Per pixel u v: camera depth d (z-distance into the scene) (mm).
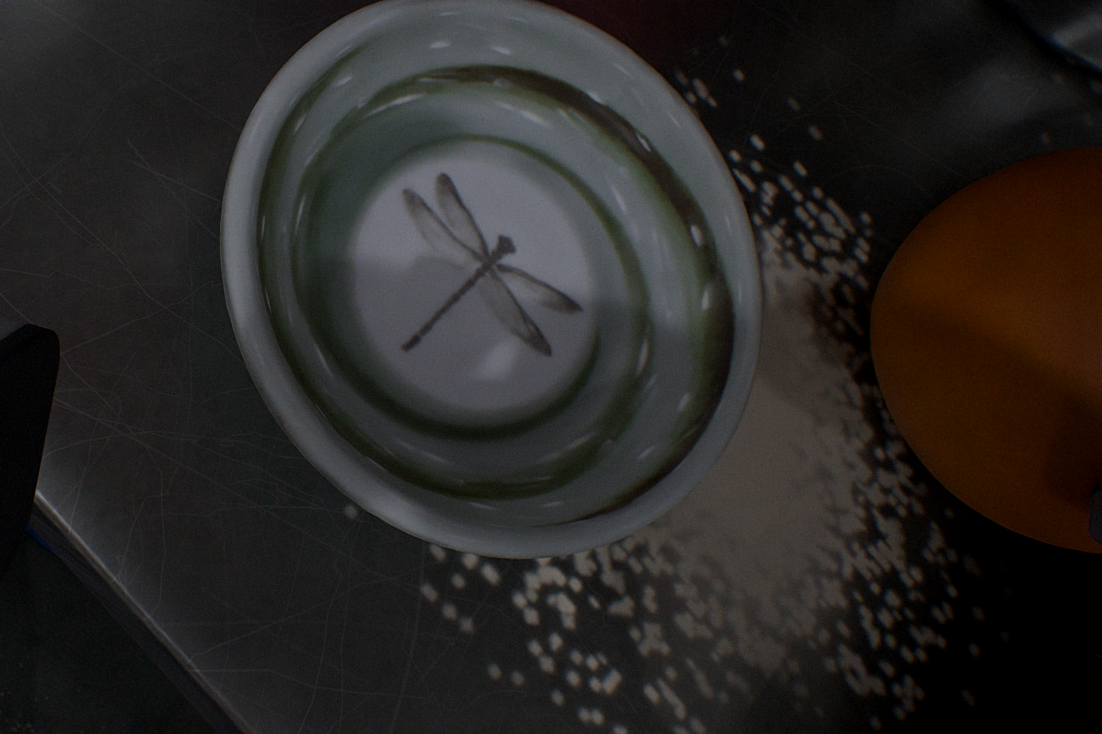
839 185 228
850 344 217
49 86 186
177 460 177
